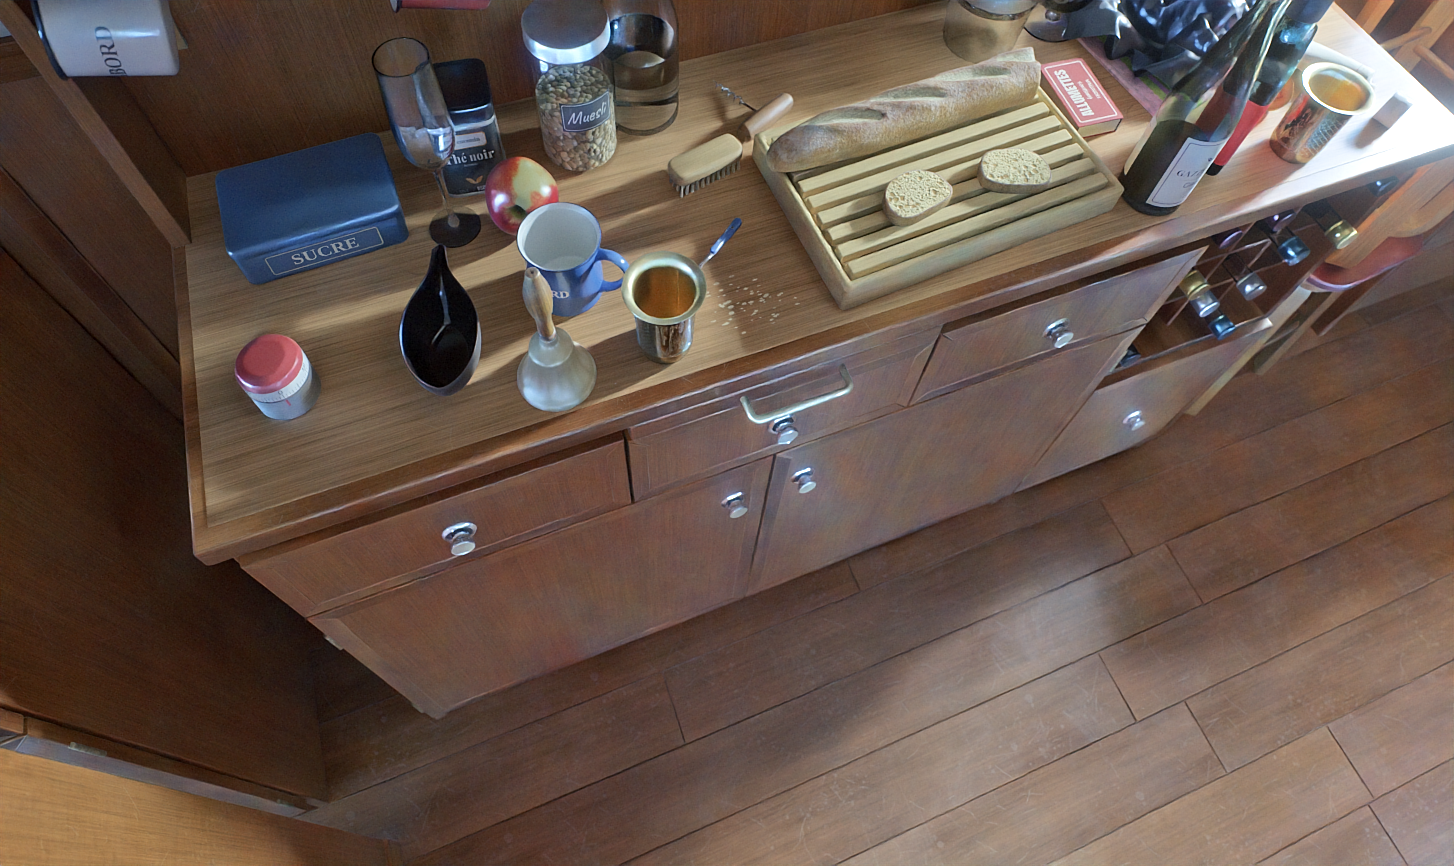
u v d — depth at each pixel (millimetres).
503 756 1505
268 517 772
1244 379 1962
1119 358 1277
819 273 930
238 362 778
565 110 903
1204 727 1583
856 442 1154
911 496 1454
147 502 1121
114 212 986
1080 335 1146
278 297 887
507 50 980
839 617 1652
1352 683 1635
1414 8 1639
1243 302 1452
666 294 863
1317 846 1494
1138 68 1097
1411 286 1984
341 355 857
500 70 998
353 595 950
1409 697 1627
